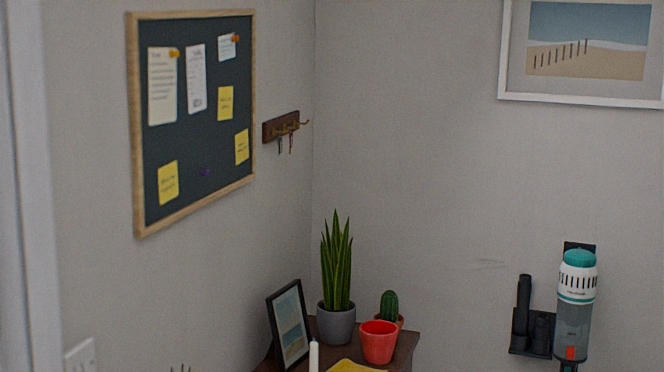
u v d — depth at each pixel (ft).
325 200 8.182
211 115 5.701
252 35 6.237
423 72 7.550
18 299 3.964
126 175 4.770
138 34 4.671
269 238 7.160
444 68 7.477
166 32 4.979
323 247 7.241
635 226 7.241
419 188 7.825
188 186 5.467
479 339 7.981
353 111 7.865
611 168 7.193
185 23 5.202
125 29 4.607
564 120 7.231
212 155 5.780
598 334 7.578
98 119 4.436
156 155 5.009
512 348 7.682
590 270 6.687
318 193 8.190
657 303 7.333
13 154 3.789
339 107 7.903
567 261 6.754
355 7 7.620
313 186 8.190
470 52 7.365
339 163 8.039
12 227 3.872
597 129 7.156
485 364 8.022
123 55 4.613
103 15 4.385
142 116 4.803
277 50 6.903
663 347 7.407
